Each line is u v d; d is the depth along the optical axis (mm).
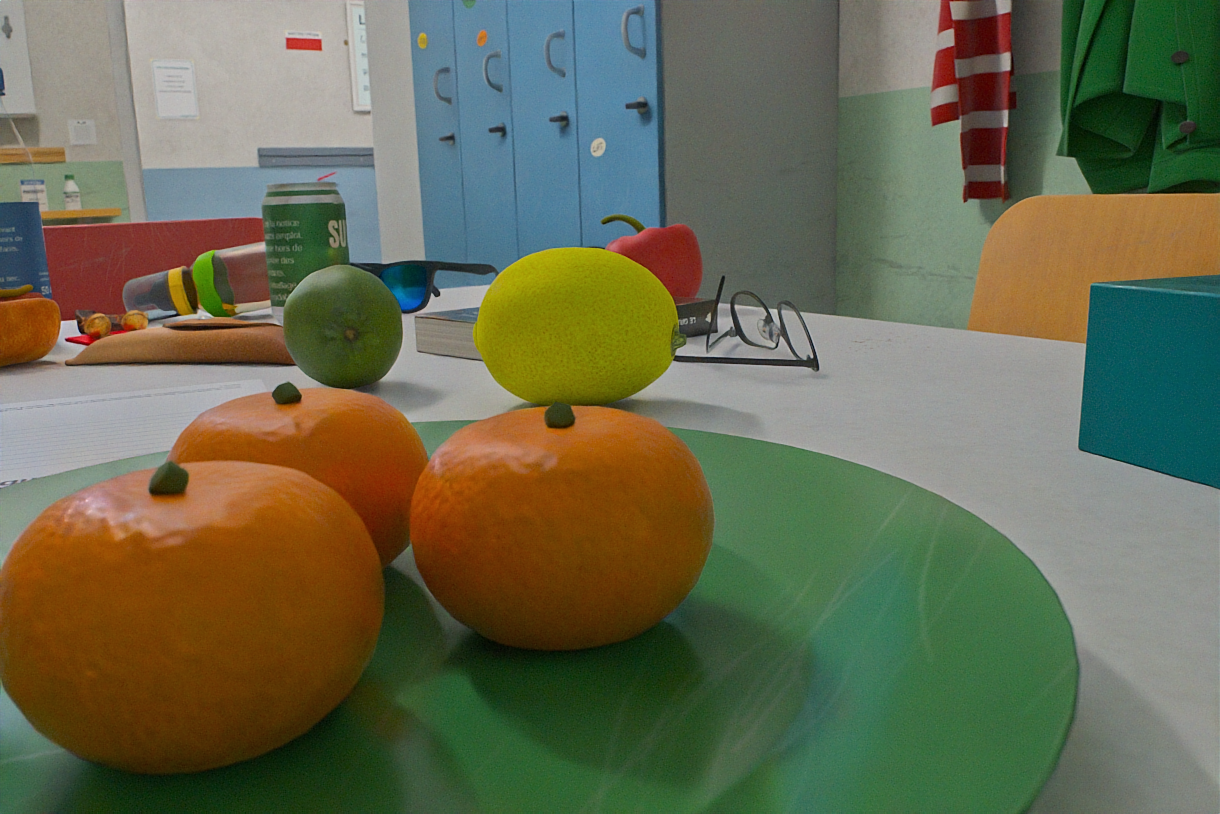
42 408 469
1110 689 176
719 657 179
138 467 276
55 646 126
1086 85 1520
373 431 208
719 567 224
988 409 414
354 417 207
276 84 5197
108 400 484
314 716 145
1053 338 963
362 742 153
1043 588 168
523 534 164
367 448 204
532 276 414
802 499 245
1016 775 115
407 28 3517
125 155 3403
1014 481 309
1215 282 322
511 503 165
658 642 187
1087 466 323
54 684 127
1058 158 1724
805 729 152
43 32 3200
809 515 236
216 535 134
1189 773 149
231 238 1310
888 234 2077
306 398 221
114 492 148
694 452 283
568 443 173
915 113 1969
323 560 143
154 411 453
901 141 2009
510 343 413
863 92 2072
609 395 423
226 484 151
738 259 2050
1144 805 142
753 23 1964
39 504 250
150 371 587
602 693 167
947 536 204
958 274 1945
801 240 2142
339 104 5406
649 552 168
